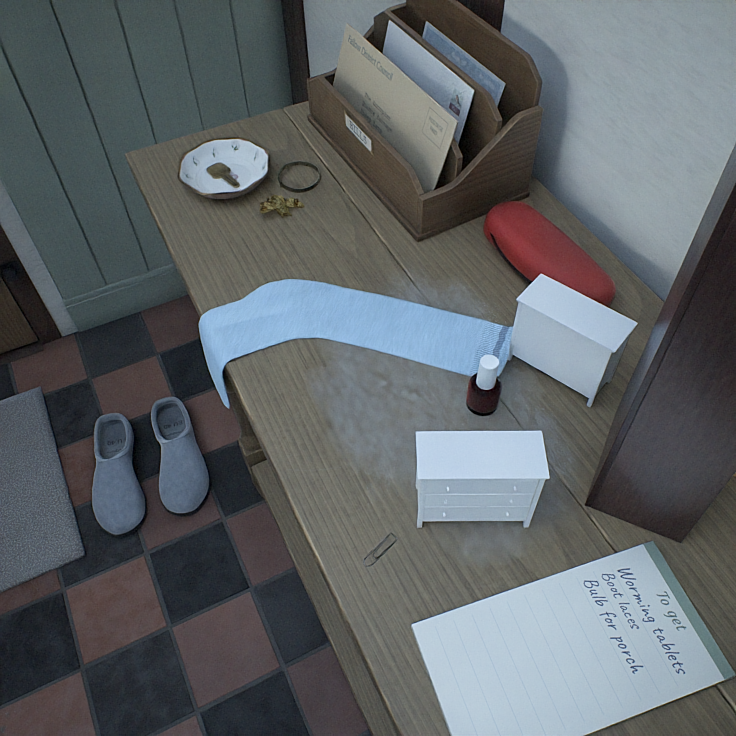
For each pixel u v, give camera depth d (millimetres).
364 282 717
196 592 1357
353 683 1099
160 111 1453
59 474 1509
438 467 496
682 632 495
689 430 448
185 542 1419
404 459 591
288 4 1366
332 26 1223
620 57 647
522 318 605
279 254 744
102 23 1286
